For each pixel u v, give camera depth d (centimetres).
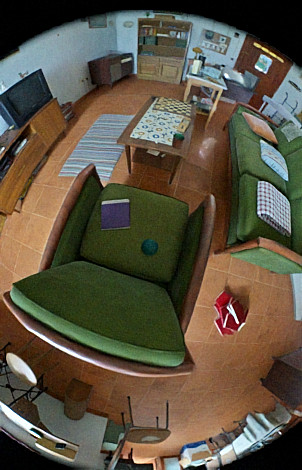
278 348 98.8
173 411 85.6
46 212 120.8
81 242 80.4
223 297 106.8
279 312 108.0
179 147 82.7
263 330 104.8
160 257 72.4
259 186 79.2
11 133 70.2
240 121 101.4
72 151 134.5
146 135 85.7
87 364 97.2
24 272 110.0
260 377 91.1
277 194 75.0
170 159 114.6
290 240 78.4
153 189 126.6
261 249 65.8
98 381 93.6
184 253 74.3
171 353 28.7
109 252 72.3
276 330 104.0
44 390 77.0
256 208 79.7
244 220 81.6
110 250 72.4
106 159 131.6
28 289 30.9
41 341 98.5
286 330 103.1
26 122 72.1
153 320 35.6
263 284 113.8
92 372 95.6
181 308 53.8
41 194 124.2
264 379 83.8
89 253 72.8
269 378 76.1
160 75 165.3
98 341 28.1
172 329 34.5
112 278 58.3
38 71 35.0
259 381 89.6
